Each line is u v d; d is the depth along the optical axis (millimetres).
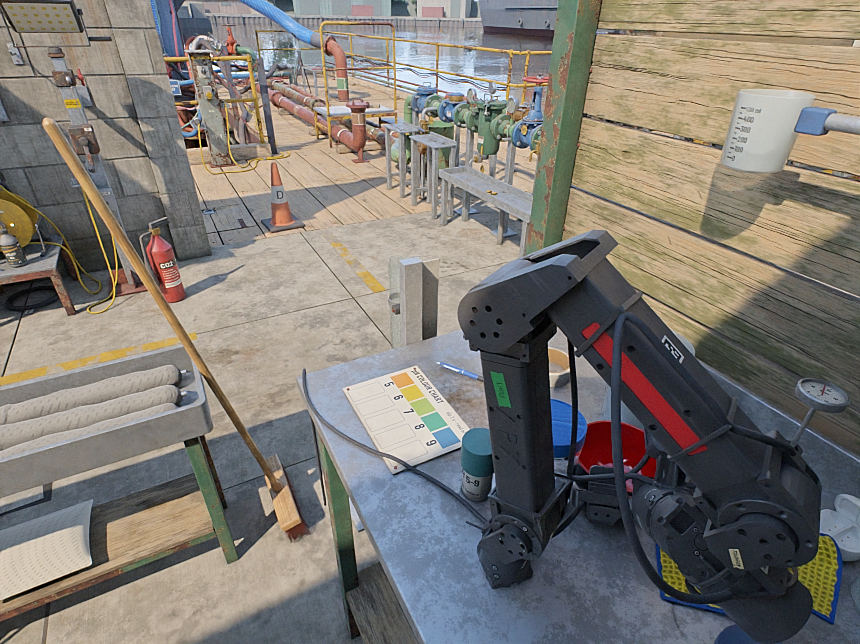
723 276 860
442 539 637
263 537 1631
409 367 947
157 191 3205
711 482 363
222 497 1689
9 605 1253
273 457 1774
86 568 1338
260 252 3564
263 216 4195
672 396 351
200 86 5059
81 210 3057
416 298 970
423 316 1046
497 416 467
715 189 835
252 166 5541
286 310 2877
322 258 3494
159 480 1822
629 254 1030
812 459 725
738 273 835
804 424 625
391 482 714
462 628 545
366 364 953
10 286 3069
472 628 545
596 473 539
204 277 3216
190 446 1272
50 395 1259
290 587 1490
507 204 3204
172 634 1373
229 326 2725
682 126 860
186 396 1369
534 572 602
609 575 600
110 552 1379
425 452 758
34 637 1360
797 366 787
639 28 887
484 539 546
